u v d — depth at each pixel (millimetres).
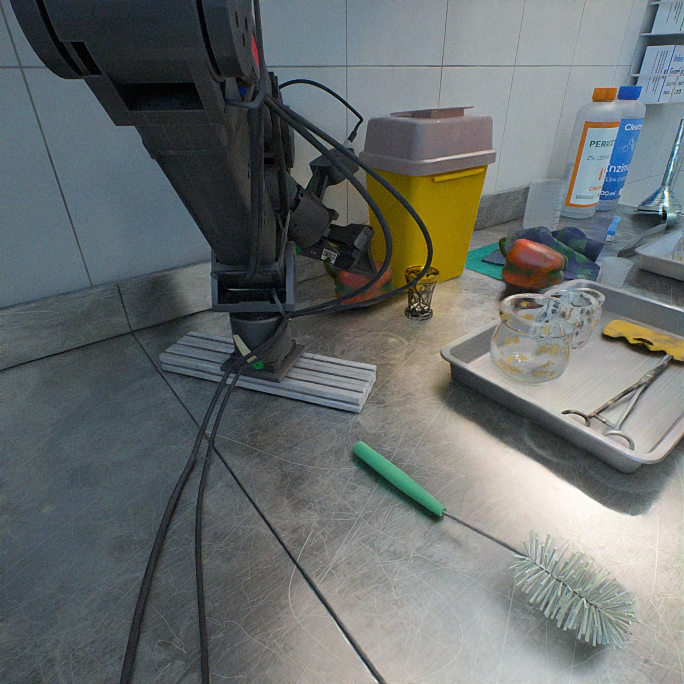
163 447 409
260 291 467
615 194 1063
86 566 310
